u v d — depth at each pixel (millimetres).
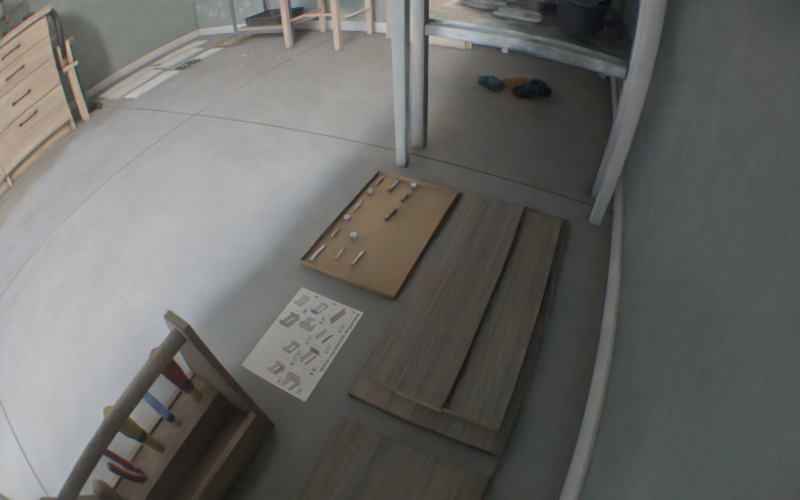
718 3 288
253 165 1129
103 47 1935
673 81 555
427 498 486
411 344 666
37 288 798
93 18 1706
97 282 815
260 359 683
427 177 1053
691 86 446
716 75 337
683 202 440
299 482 502
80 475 255
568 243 871
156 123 1449
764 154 216
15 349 645
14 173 1300
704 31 367
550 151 1153
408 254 854
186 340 396
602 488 375
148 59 2381
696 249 363
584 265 823
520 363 631
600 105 1439
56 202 1101
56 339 685
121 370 649
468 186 1023
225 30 2609
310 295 785
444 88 1489
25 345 660
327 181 1052
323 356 689
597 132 1261
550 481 515
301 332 724
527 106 1383
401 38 805
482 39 832
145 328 724
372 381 636
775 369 151
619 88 1358
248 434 523
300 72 1694
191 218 969
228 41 2370
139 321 736
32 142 1334
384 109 1354
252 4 2352
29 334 685
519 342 660
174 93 1699
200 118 1419
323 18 2161
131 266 852
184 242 905
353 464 524
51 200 1117
